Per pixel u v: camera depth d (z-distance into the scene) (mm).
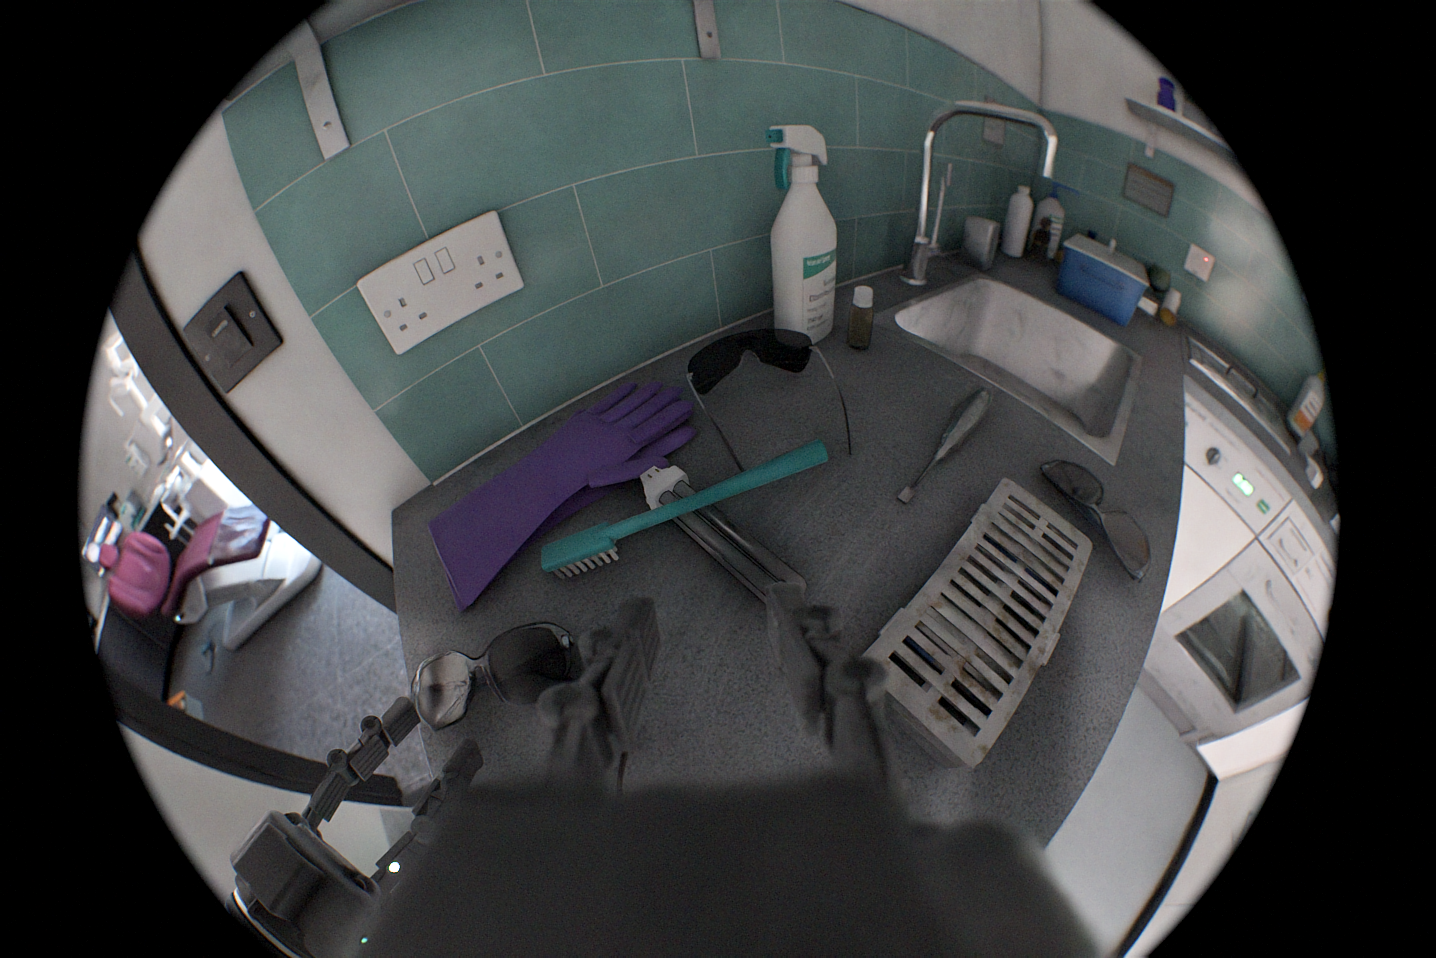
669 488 302
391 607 441
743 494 328
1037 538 223
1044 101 493
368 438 320
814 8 227
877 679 76
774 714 217
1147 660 679
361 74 105
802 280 392
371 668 1180
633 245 371
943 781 170
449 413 364
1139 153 360
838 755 70
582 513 338
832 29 257
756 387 421
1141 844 412
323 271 198
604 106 248
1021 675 171
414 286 259
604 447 359
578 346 415
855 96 349
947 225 647
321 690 1108
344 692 1108
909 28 273
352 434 305
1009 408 357
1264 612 271
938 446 318
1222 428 336
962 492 298
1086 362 511
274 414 232
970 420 317
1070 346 526
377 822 653
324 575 1536
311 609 1397
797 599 127
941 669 208
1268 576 263
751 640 249
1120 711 157
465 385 359
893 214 546
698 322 490
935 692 179
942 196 483
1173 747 554
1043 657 174
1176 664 552
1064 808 134
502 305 332
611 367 459
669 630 261
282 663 1191
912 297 548
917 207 482
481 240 272
